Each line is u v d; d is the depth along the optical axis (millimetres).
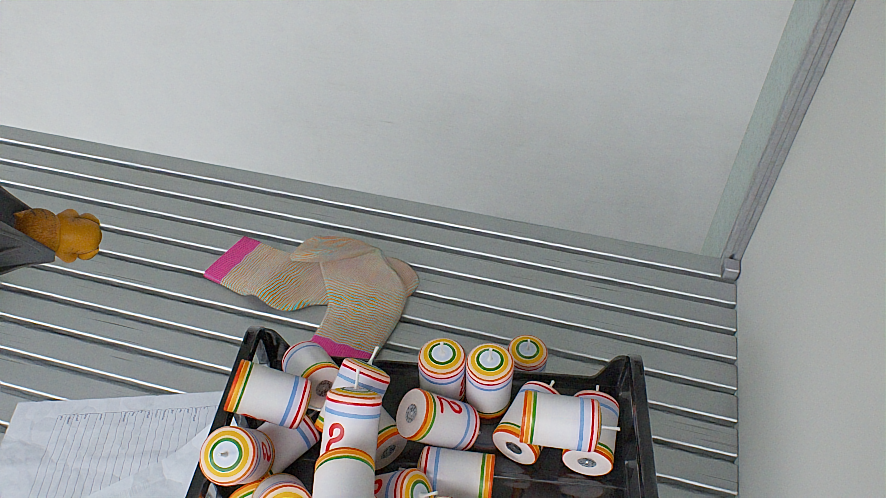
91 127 1962
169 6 1603
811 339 536
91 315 792
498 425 571
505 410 609
